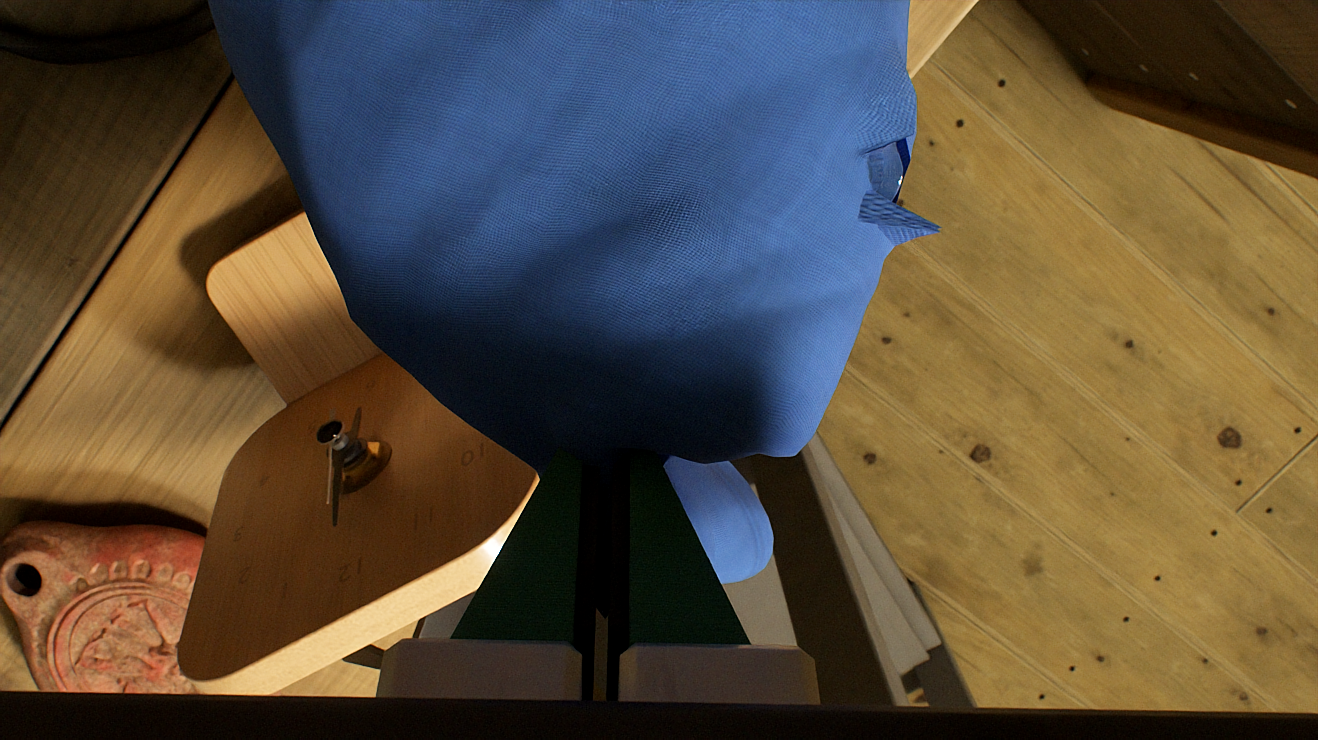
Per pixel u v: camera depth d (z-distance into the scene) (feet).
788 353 0.423
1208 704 4.500
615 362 0.412
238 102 1.077
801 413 0.431
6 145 1.083
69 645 1.183
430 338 0.447
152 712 0.268
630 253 0.415
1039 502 4.156
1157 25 2.615
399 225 0.431
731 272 0.416
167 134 1.085
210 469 1.209
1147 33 2.734
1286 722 0.281
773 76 0.420
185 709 0.269
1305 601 4.348
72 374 1.166
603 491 0.438
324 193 0.442
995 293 3.867
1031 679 4.429
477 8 0.408
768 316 0.419
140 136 1.085
